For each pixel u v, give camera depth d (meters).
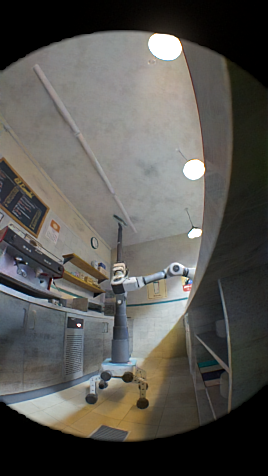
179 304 2.499
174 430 0.242
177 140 1.579
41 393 0.512
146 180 2.192
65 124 1.371
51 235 1.932
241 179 0.068
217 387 0.282
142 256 3.461
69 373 0.823
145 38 0.470
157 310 2.602
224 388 0.218
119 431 0.278
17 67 0.532
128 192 2.405
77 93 1.038
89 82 0.937
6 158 1.219
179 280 2.786
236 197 0.081
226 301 0.219
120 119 1.380
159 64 0.738
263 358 0.112
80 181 2.188
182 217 2.898
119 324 1.095
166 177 2.122
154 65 0.756
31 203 1.614
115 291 0.855
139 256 3.493
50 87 0.882
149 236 3.480
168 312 2.492
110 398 0.669
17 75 0.623
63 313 1.096
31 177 1.666
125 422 0.361
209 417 0.219
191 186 2.227
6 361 0.436
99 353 1.337
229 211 0.093
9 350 0.497
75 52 0.581
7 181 1.238
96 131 1.509
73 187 2.280
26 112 1.094
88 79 0.902
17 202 1.385
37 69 0.634
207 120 0.059
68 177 2.103
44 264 1.137
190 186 2.229
